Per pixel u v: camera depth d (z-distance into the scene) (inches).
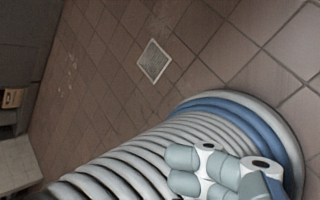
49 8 68.23
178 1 39.31
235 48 32.99
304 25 26.78
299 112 27.95
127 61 50.59
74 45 67.33
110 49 54.72
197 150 6.27
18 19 62.65
